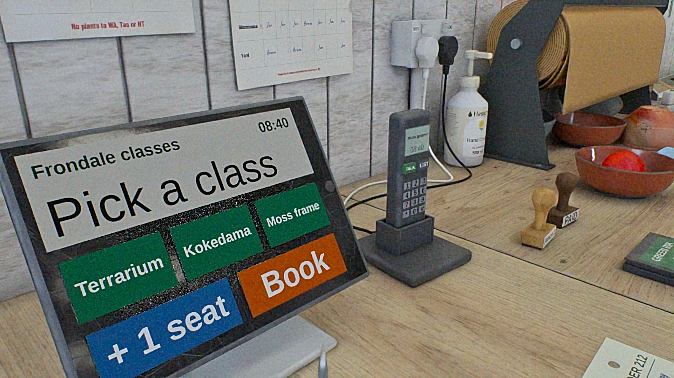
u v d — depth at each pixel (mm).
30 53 467
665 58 2031
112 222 327
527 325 460
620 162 737
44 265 297
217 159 386
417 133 533
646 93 1321
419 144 540
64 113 500
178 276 344
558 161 945
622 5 1027
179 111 588
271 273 388
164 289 335
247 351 414
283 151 427
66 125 504
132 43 531
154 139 359
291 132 438
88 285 307
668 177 720
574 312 479
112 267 318
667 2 1238
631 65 1101
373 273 551
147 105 559
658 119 1003
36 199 303
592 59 931
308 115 456
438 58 854
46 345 434
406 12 830
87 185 323
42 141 314
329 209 442
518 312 479
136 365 312
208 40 592
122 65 535
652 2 1153
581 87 923
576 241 623
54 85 488
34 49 469
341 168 810
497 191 793
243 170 398
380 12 787
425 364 410
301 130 446
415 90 869
